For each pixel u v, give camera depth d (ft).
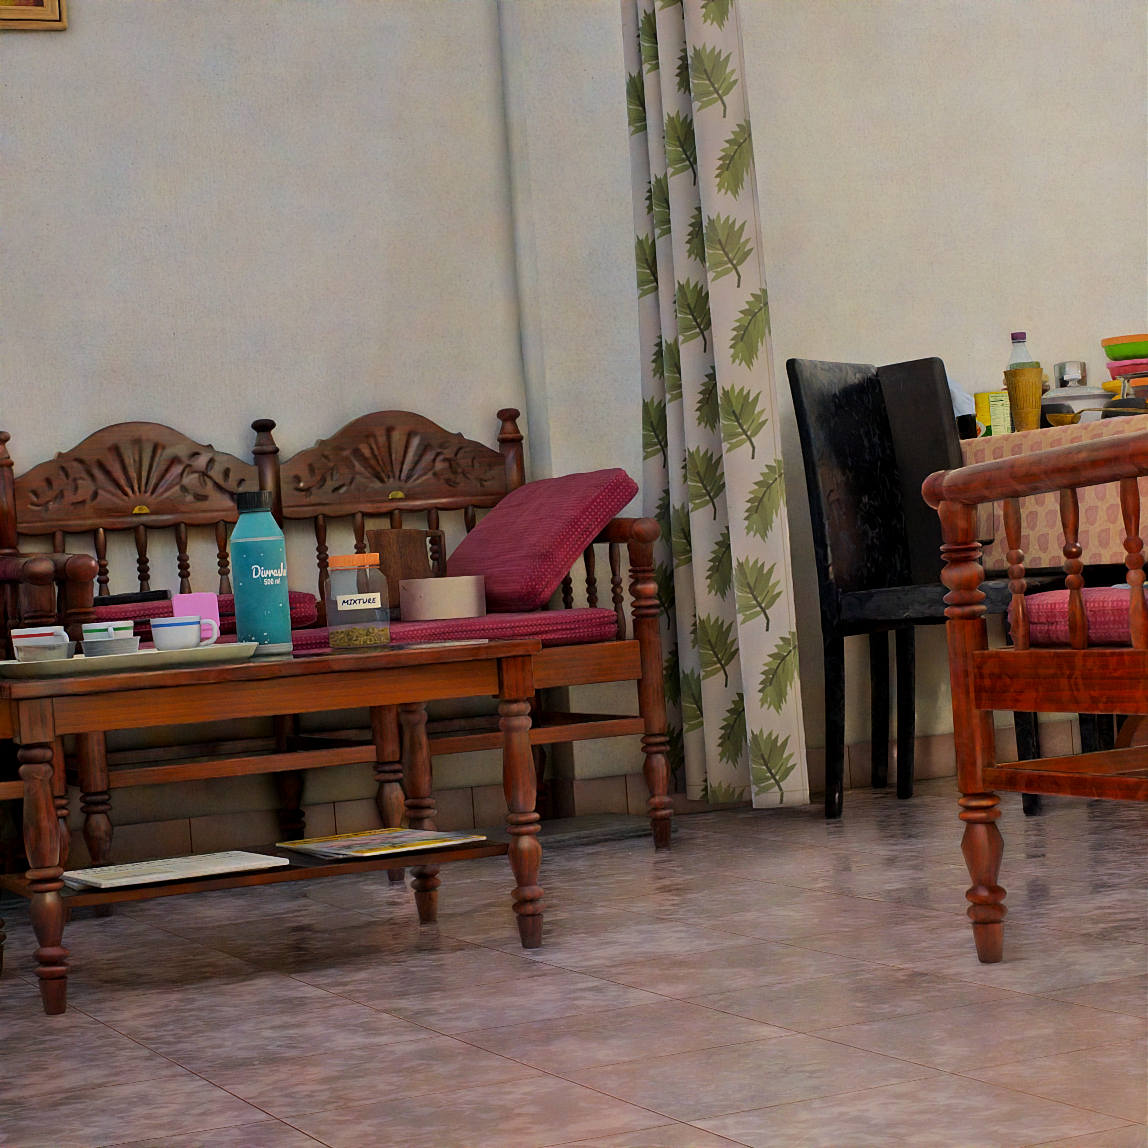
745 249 16.032
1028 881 12.741
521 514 16.319
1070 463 9.513
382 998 10.606
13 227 16.093
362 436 16.834
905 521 17.800
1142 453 9.123
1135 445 9.162
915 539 17.720
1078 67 19.627
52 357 16.173
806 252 18.540
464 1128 7.957
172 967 11.945
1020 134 19.374
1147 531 15.579
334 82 17.040
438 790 17.176
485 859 15.616
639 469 17.506
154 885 11.095
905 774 17.410
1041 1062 8.297
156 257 16.483
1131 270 19.774
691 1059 8.805
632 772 17.408
